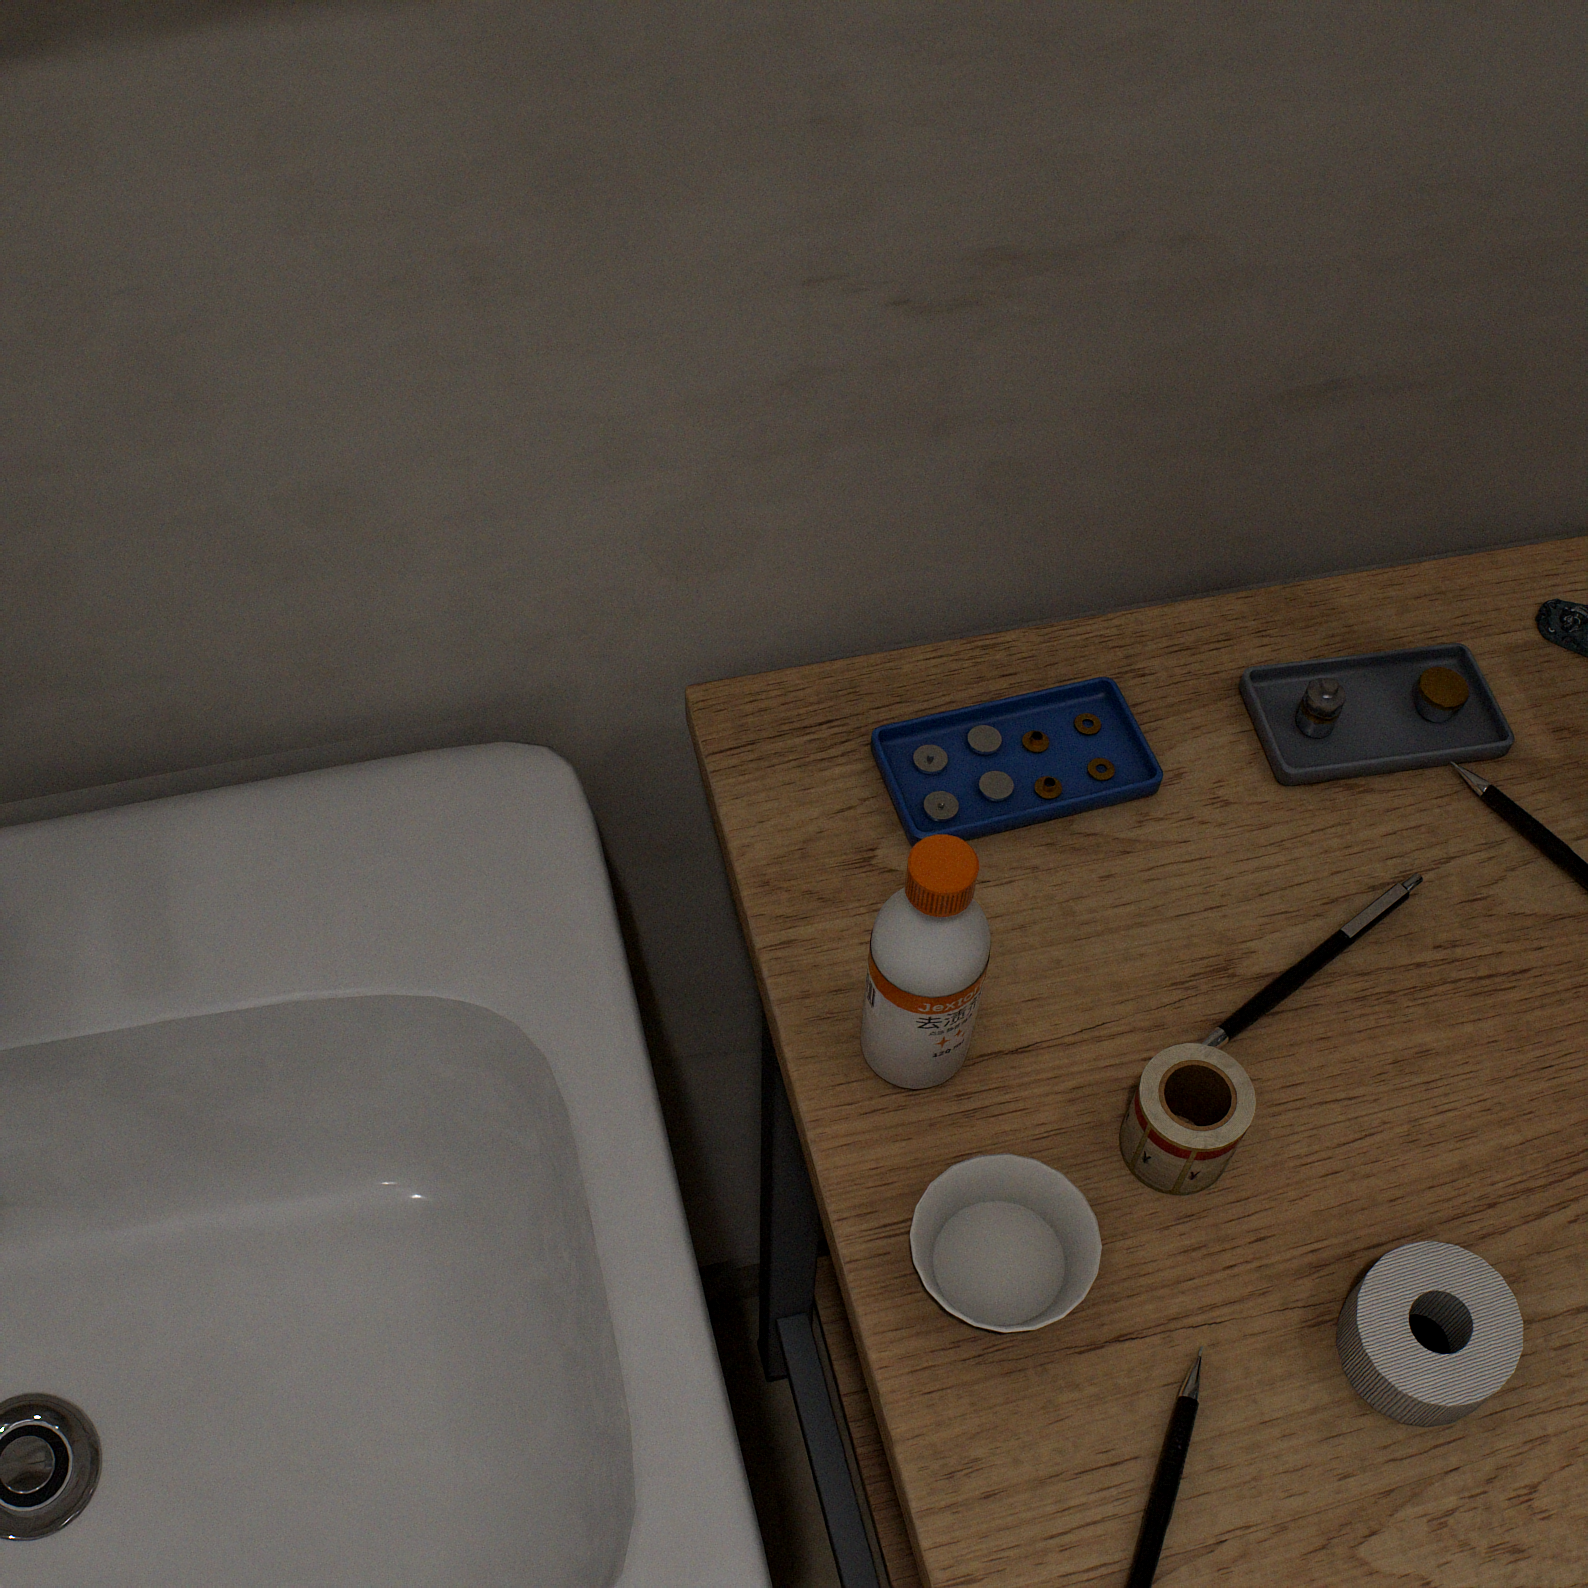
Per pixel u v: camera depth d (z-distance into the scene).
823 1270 1.313
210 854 0.735
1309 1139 0.655
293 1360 0.743
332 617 0.723
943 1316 0.612
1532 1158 0.650
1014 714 0.770
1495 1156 0.650
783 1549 1.356
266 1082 0.737
